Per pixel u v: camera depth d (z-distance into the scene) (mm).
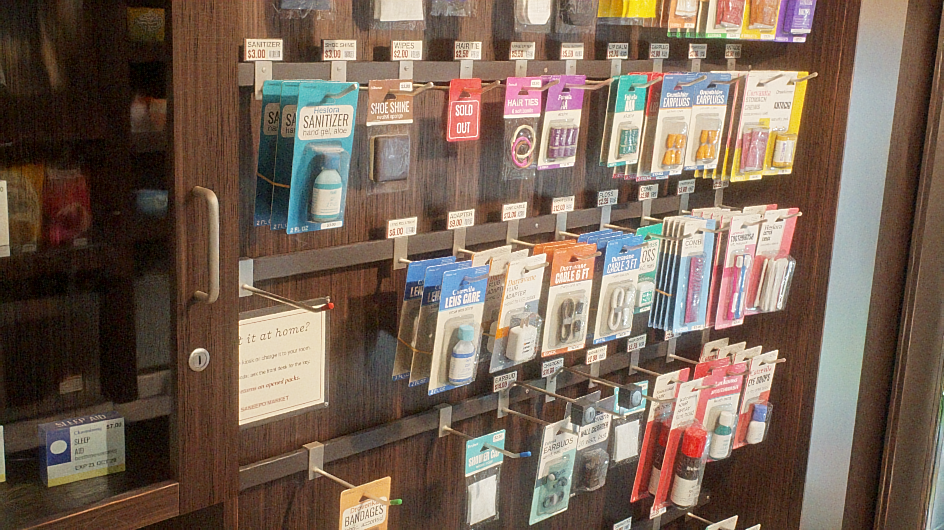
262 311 1588
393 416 1821
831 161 2250
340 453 1717
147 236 1337
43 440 1237
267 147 1450
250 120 1521
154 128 1295
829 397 2386
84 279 1393
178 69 1132
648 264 2041
